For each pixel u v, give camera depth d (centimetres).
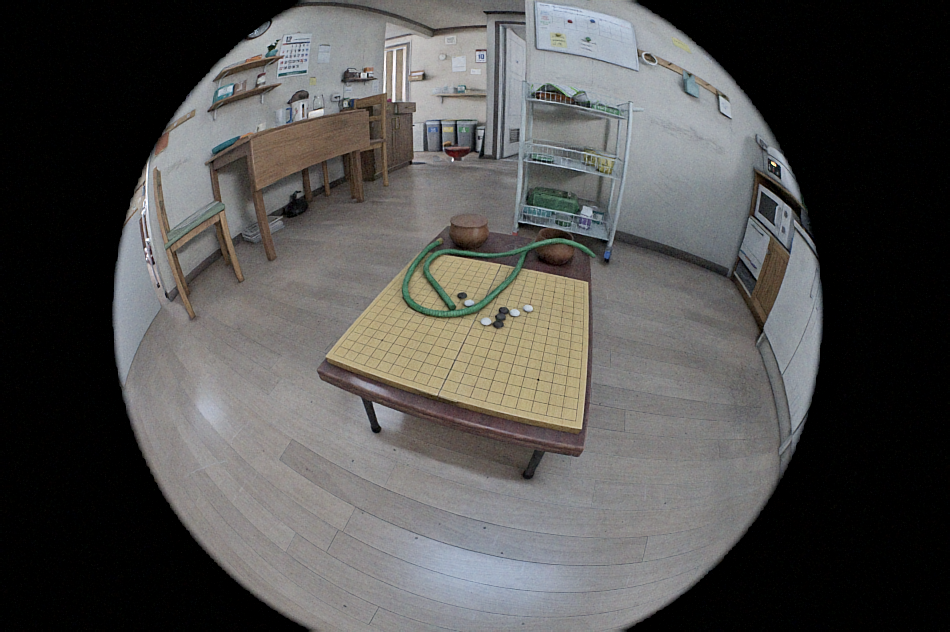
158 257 88.9
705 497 43.3
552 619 27.6
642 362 84.2
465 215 84.7
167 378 65.8
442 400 45.6
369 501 52.2
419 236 150.6
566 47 94.5
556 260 78.0
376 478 57.0
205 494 38.6
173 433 48.8
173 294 109.1
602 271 127.6
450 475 58.8
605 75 99.5
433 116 387.0
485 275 72.1
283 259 136.0
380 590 34.5
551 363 50.6
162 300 109.2
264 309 102.8
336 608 26.9
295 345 88.2
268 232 127.3
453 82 341.8
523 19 197.0
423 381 47.4
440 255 79.8
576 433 41.1
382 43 211.2
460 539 46.6
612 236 124.4
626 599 26.8
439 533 47.6
